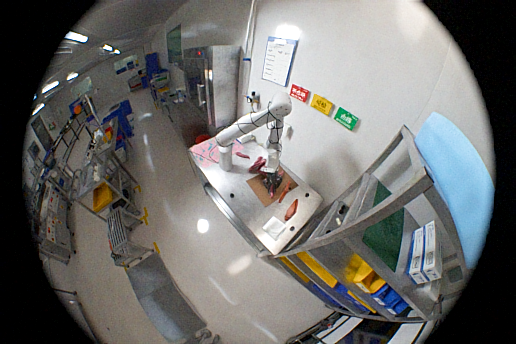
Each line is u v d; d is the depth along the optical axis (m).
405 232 0.344
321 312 0.895
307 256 0.802
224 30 0.760
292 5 0.353
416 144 0.206
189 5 0.720
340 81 0.502
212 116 1.176
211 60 0.749
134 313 0.520
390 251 0.294
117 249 0.664
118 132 1.935
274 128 0.658
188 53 0.919
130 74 4.019
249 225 0.770
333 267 0.515
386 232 0.344
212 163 1.030
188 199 1.624
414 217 0.429
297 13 0.381
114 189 0.861
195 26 0.934
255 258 1.299
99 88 2.926
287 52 0.586
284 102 0.490
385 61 0.279
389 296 0.318
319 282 0.719
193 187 1.747
